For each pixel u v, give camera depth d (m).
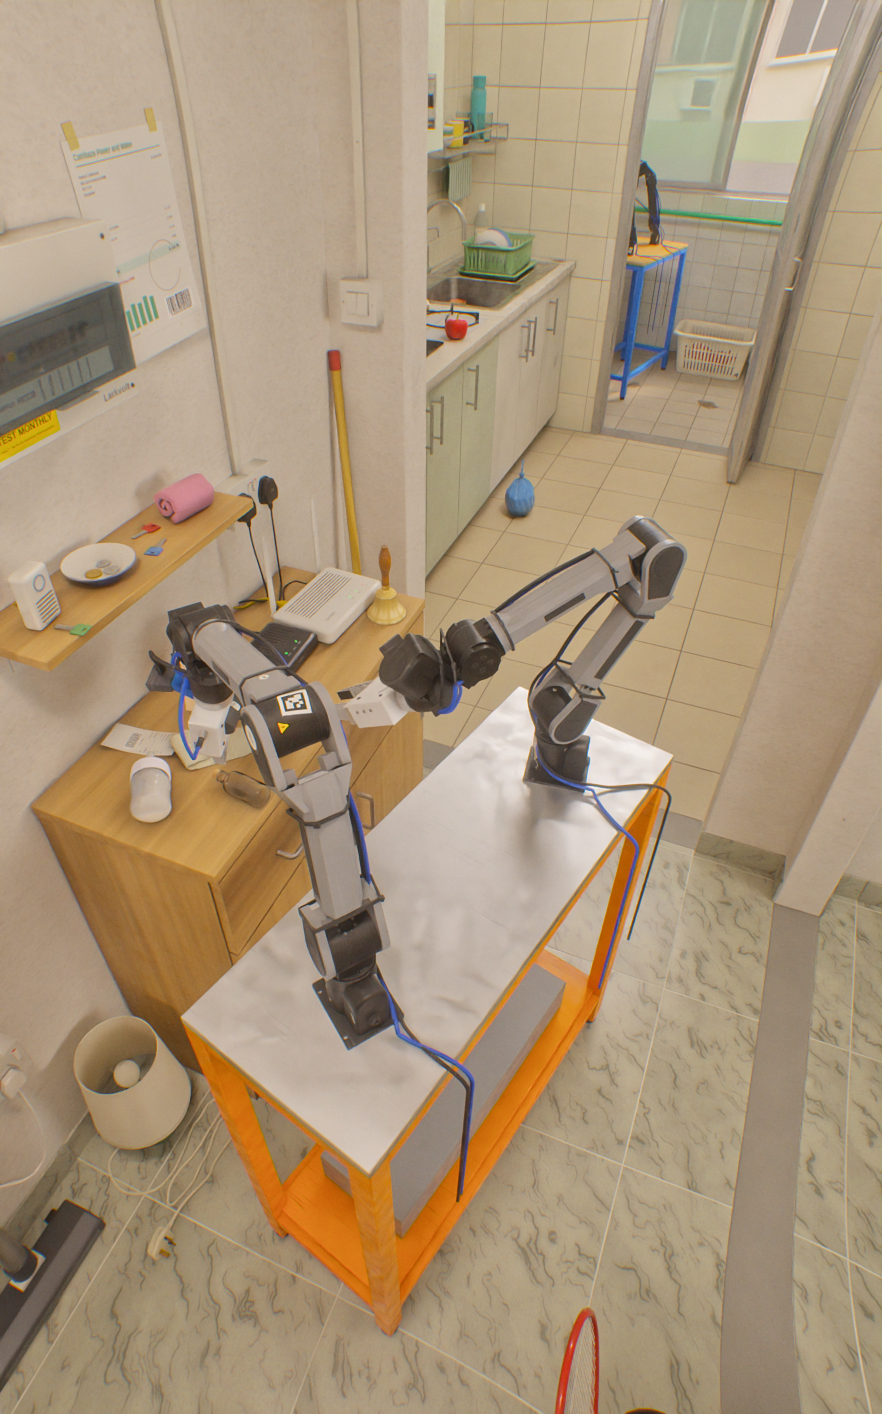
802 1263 1.526
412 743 1.920
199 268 1.313
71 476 1.183
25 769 1.253
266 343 1.550
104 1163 1.650
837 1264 1.528
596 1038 1.873
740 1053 1.844
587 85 3.524
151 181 1.159
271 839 1.324
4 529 1.094
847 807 1.875
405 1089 0.924
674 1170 1.652
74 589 1.165
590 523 3.736
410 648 1.049
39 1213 1.574
